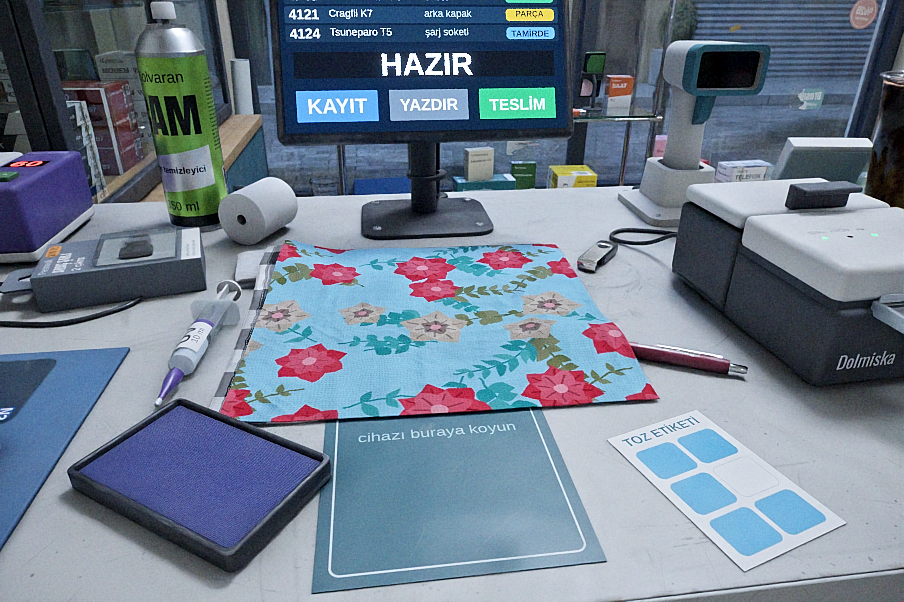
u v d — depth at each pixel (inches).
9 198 19.29
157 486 10.89
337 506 10.97
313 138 20.47
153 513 10.19
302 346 15.79
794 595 9.72
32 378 14.38
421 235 22.95
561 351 15.24
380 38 20.54
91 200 24.37
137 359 15.36
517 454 12.23
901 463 12.09
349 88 20.49
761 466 11.95
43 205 20.80
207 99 22.03
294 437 12.70
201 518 10.22
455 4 20.79
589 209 26.19
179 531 9.88
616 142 209.93
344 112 20.46
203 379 14.58
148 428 12.33
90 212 24.29
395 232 22.90
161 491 10.78
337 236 23.15
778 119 250.05
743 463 12.02
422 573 9.71
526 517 10.76
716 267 17.26
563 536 10.39
